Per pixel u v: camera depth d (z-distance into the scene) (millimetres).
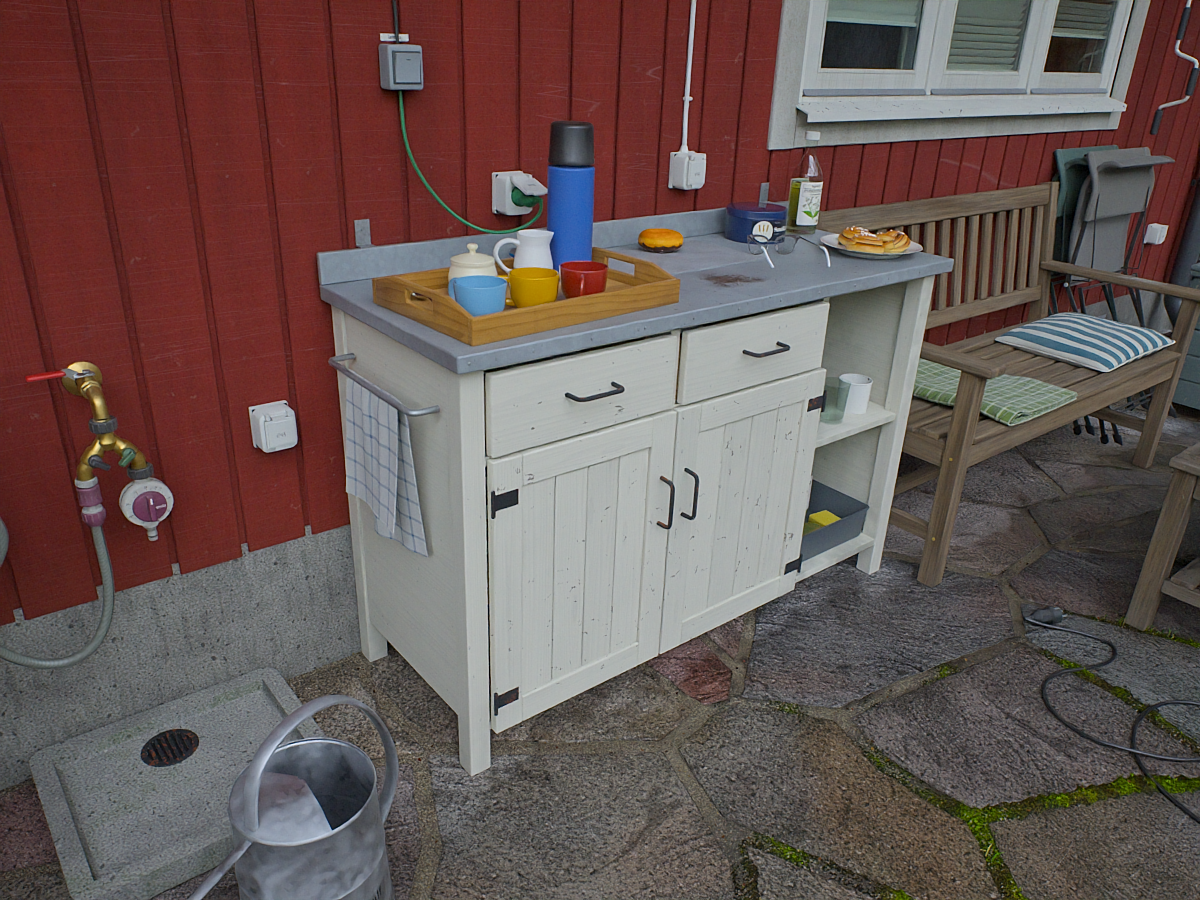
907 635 2231
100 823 1577
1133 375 2802
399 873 1549
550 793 1726
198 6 1450
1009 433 2416
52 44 1349
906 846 1640
